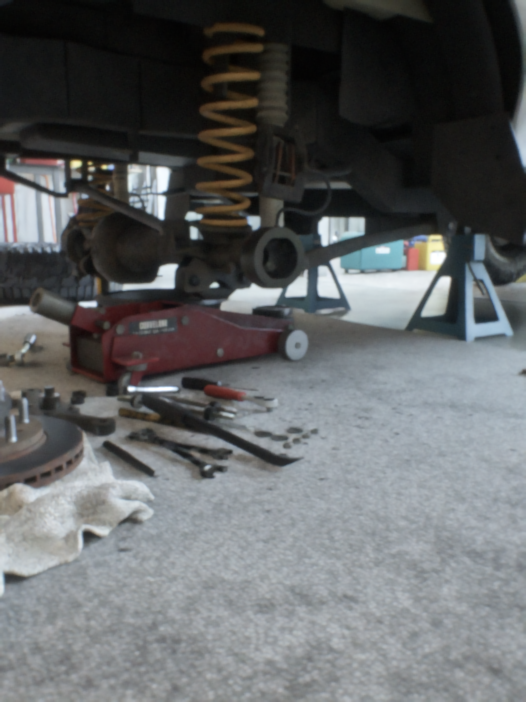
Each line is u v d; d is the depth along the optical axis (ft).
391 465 3.106
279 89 4.890
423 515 2.561
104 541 2.348
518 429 3.669
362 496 2.744
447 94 5.260
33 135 5.462
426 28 5.063
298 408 4.102
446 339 6.702
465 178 5.013
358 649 1.743
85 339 4.765
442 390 4.563
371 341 6.584
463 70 4.960
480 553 2.261
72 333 4.866
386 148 6.677
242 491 2.797
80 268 7.435
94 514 2.443
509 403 4.220
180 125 5.020
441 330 6.934
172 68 4.908
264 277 4.484
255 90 5.347
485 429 3.668
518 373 5.106
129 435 3.473
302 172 4.811
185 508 2.626
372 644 1.764
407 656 1.715
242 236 5.012
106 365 4.479
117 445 3.397
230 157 4.694
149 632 1.817
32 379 4.908
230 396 4.207
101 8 4.507
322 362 5.535
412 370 5.217
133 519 2.510
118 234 6.620
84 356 4.811
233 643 1.768
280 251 4.775
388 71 5.337
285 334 5.532
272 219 5.080
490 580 2.087
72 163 20.412
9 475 2.654
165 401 3.719
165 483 2.886
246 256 4.463
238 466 3.093
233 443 3.303
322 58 5.585
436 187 5.267
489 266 13.026
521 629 1.831
